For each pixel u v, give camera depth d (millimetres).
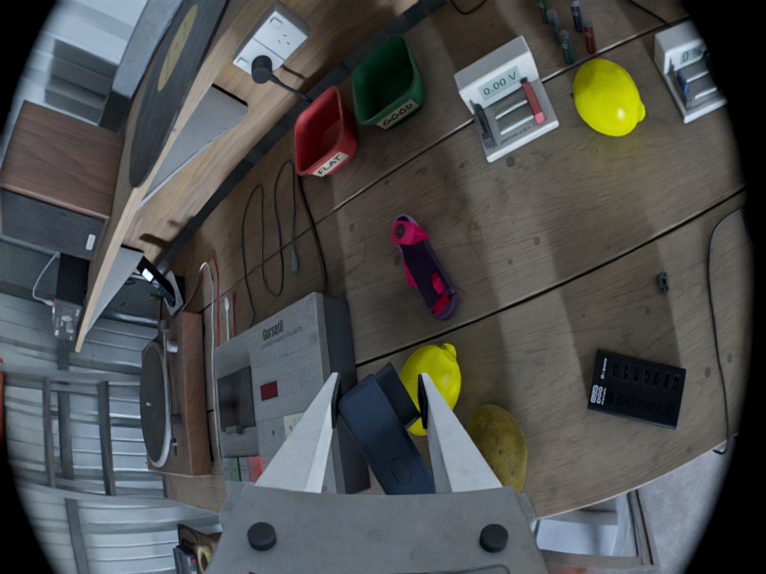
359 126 606
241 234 791
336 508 72
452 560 57
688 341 261
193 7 335
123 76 487
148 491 1088
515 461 325
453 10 510
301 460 122
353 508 72
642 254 310
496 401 405
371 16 545
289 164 717
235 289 786
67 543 777
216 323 827
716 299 238
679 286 275
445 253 475
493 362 415
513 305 416
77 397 1032
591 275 350
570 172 377
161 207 860
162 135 286
